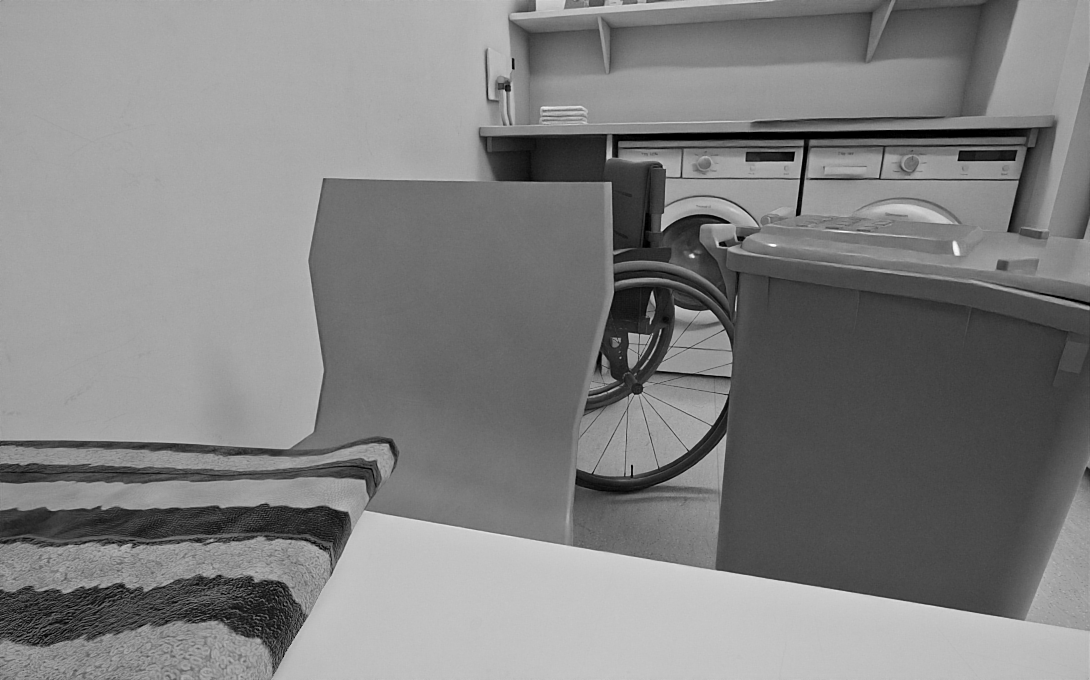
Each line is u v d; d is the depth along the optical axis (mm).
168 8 823
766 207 1894
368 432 709
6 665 104
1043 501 603
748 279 766
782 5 2011
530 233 589
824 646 124
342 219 702
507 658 123
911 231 739
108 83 747
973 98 2048
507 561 152
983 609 665
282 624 116
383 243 677
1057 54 1568
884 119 1655
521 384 611
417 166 1587
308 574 129
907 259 641
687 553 1216
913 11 2092
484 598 140
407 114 1512
